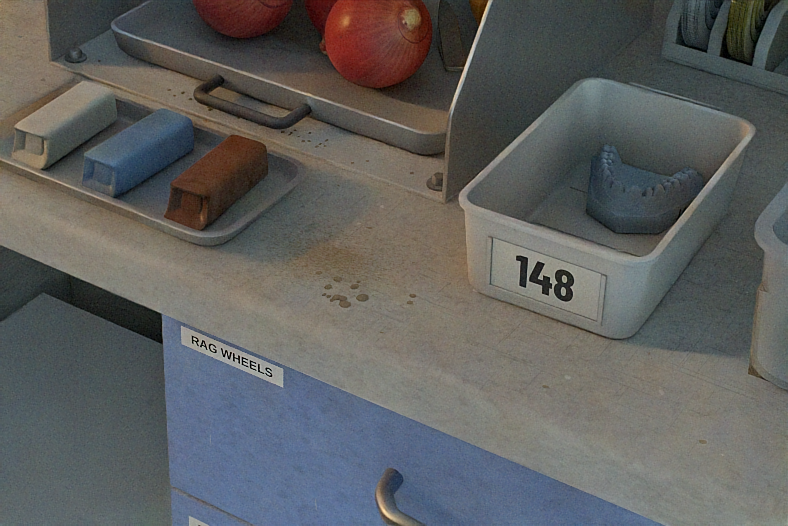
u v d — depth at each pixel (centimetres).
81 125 101.5
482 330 88.3
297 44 114.6
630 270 84.6
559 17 104.9
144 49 110.7
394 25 104.1
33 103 104.4
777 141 107.3
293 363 90.1
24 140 100.2
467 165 99.8
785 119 109.8
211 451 101.9
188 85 109.5
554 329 88.7
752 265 94.8
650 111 99.6
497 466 89.0
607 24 112.9
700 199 89.1
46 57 112.7
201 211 95.1
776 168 104.3
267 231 95.6
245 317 90.4
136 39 110.4
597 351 87.2
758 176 103.3
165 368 100.4
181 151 101.0
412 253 94.3
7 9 118.8
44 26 116.7
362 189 99.9
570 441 81.9
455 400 84.8
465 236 96.0
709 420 82.7
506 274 88.9
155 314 190.6
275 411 96.7
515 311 89.9
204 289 91.3
